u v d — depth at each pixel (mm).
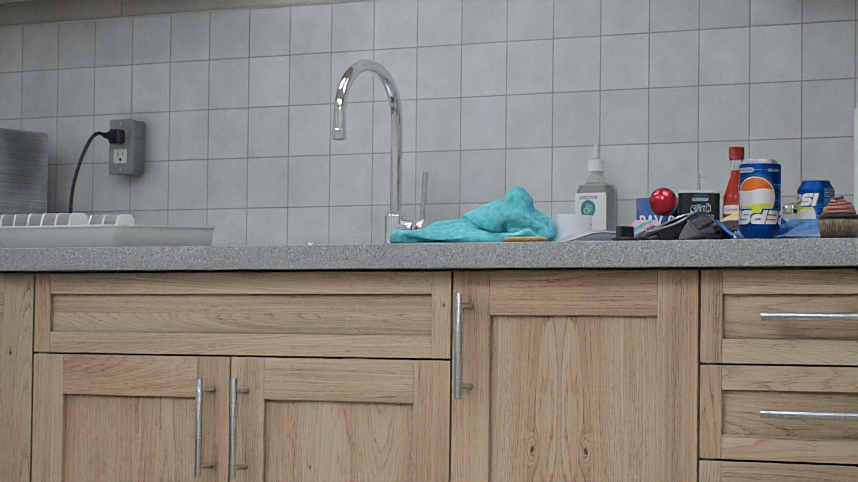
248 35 5050
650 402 3888
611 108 4602
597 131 4615
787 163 4410
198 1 5128
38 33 5347
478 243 4010
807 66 4398
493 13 4745
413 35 4839
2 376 4596
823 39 4384
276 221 4993
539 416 3992
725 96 4480
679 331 3858
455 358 4019
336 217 4916
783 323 3775
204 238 4851
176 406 4380
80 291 4497
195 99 5114
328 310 4218
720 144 4481
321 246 4172
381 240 4858
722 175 4476
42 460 4526
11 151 5112
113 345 4451
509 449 4019
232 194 5054
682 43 4530
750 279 3798
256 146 5027
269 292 4275
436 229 4094
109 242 4655
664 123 4542
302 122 4970
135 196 5187
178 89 5139
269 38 5022
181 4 5151
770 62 4436
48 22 5340
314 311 4233
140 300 4433
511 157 4710
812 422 3743
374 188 4872
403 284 4131
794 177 4402
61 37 5312
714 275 3831
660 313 3877
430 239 4101
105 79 5243
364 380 4163
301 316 4247
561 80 4660
